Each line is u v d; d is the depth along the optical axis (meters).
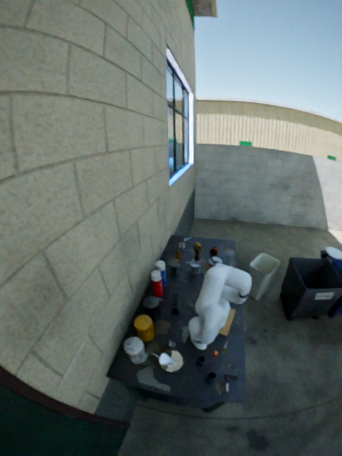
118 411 0.734
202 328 0.606
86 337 0.562
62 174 0.430
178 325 0.950
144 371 0.698
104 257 0.699
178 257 1.517
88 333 0.578
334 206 3.398
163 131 1.315
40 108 0.299
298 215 3.765
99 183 0.615
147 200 1.145
